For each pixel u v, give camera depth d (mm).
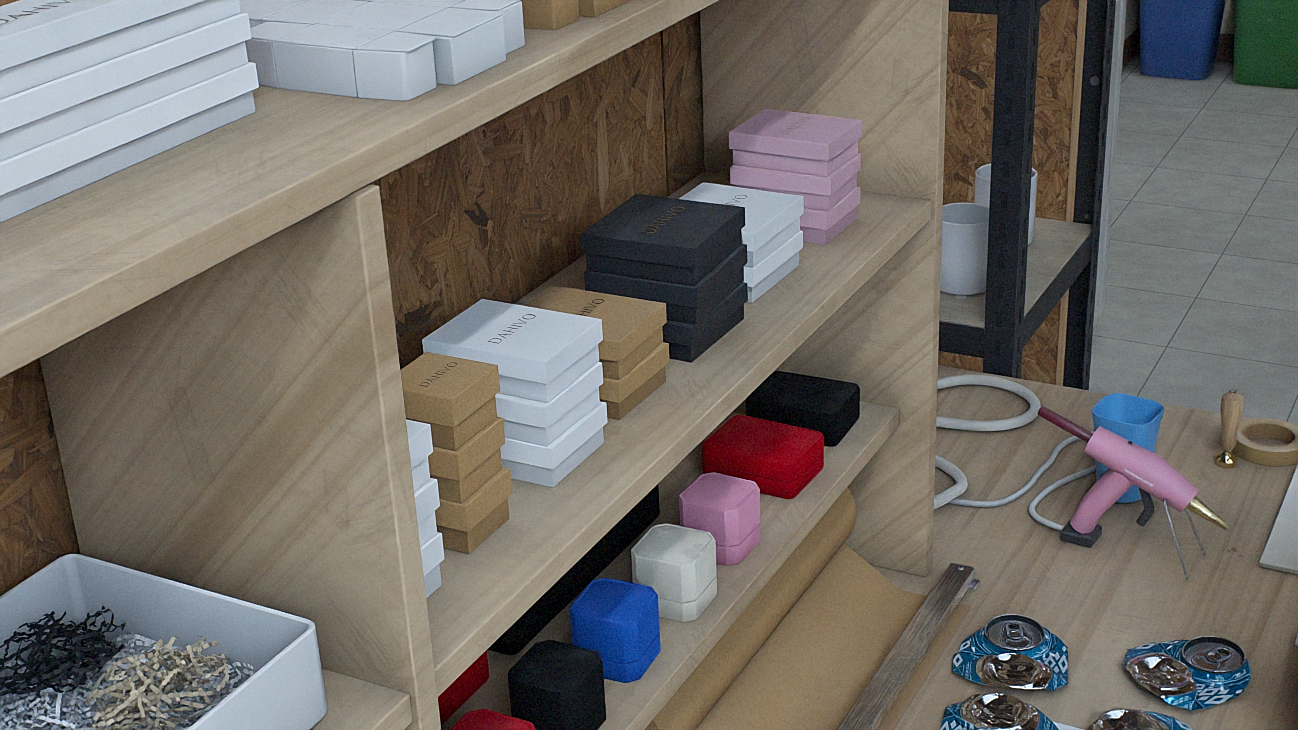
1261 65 6147
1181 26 6217
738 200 1386
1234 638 1589
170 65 792
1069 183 3568
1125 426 1765
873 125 1538
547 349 1072
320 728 880
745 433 1528
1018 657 1558
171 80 798
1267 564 1689
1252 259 4738
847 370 1651
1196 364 4163
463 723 1141
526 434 1086
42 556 973
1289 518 1763
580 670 1189
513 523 1058
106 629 905
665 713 1360
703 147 1643
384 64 855
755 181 1457
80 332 655
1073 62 3473
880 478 1682
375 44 862
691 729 1398
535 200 1385
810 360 1666
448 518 1019
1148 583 1677
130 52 773
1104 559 1720
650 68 1522
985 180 2312
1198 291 4557
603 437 1146
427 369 1017
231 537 922
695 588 1319
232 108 838
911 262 1574
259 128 828
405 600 878
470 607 975
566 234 1438
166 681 828
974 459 1917
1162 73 6325
